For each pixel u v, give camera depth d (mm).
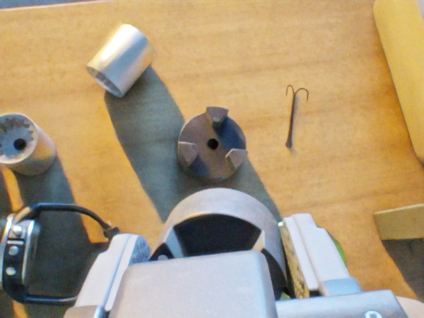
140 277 81
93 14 344
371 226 331
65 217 305
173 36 348
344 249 324
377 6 361
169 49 345
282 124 342
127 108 329
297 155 337
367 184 339
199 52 347
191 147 290
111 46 302
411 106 337
